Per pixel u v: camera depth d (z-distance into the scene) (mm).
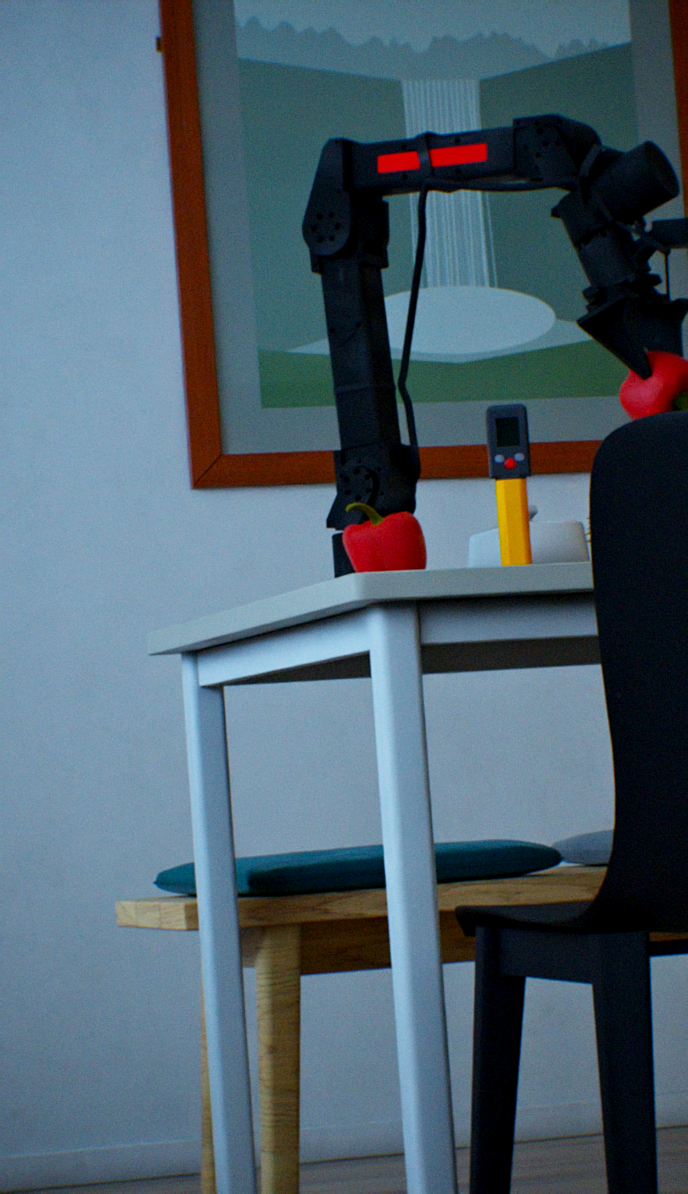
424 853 3075
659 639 2604
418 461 3502
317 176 3488
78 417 5296
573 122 3380
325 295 3500
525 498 3316
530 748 5460
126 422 5316
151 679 5299
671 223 3316
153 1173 5233
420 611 3101
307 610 3187
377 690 3092
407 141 3459
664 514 2591
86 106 5334
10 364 5272
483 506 5467
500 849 3934
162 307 5345
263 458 5351
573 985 5452
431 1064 3063
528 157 3388
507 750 5449
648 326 3407
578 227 3363
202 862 3741
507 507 3312
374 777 5386
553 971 2820
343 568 3481
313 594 3165
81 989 5235
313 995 5334
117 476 5306
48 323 5293
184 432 5341
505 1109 2982
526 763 5457
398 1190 4852
